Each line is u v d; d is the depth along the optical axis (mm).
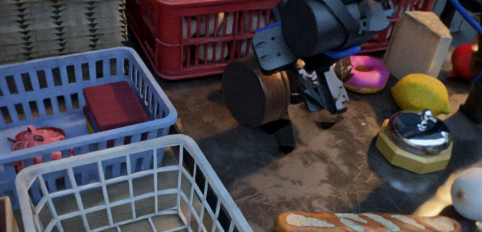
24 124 730
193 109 804
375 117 830
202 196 550
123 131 584
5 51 695
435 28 837
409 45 890
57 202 622
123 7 732
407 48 896
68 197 630
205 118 787
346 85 878
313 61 592
